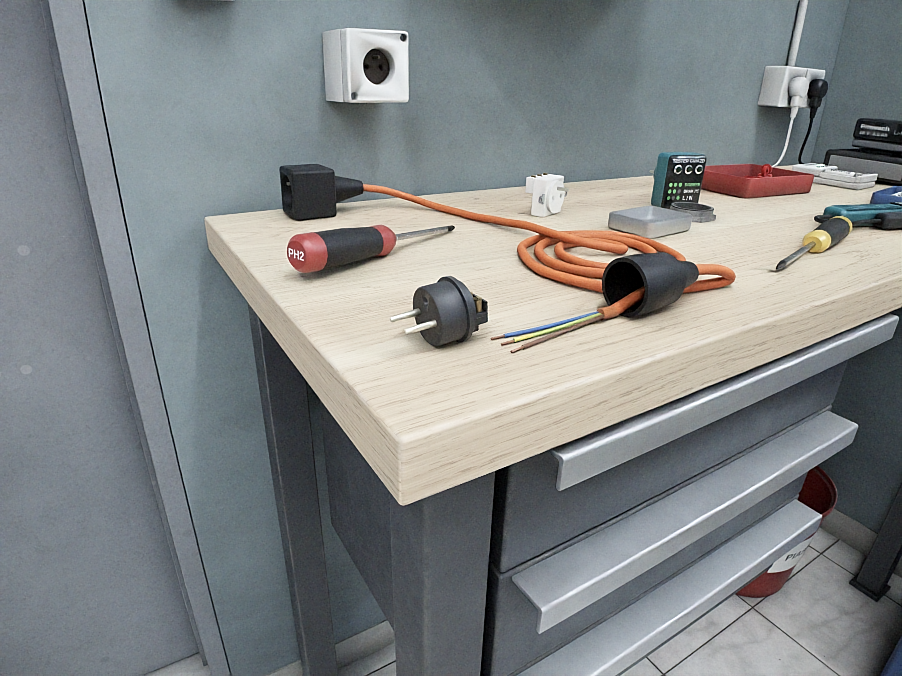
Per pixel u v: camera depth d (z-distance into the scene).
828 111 1.235
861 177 0.919
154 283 0.649
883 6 1.098
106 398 0.819
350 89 0.612
